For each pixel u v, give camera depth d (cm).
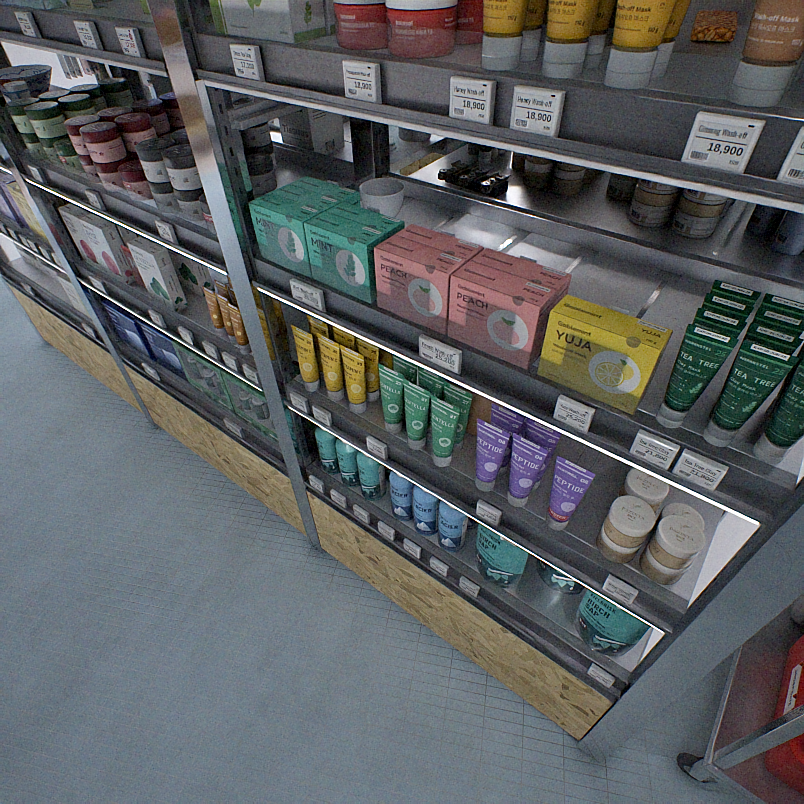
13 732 131.3
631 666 98.2
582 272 84.5
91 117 112.9
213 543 169.0
